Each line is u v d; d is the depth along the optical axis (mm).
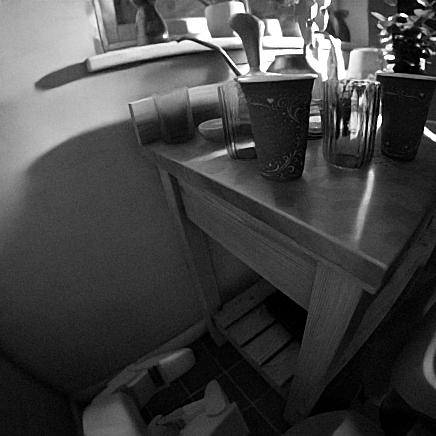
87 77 413
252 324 740
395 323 281
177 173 381
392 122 257
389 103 249
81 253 553
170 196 544
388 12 900
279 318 696
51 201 467
